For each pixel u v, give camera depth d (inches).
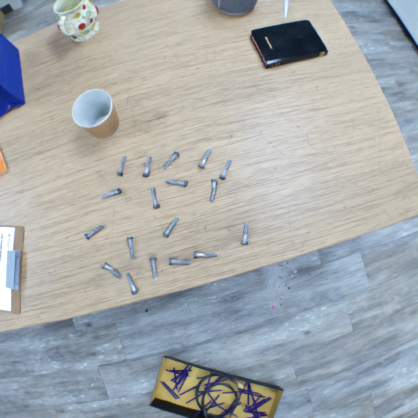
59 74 32.49
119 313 56.94
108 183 30.30
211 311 57.18
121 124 31.36
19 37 67.99
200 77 32.31
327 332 56.54
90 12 29.81
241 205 30.01
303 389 54.66
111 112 27.06
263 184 30.37
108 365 55.21
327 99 32.02
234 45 33.08
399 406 53.53
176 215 29.82
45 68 32.68
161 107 31.69
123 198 30.06
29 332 55.91
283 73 32.49
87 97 27.98
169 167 30.60
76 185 30.26
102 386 54.44
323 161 30.82
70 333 56.11
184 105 31.73
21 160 30.71
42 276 28.71
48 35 33.60
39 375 54.42
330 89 32.24
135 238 29.43
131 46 33.05
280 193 30.23
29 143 31.04
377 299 57.56
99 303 28.37
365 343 56.11
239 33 33.39
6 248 28.94
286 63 32.46
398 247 59.30
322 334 56.48
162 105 31.72
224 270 28.99
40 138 31.13
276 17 33.91
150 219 29.74
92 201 29.99
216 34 33.34
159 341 56.16
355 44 33.45
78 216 29.74
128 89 32.06
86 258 29.06
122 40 33.22
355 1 70.29
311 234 29.59
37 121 31.48
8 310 27.89
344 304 57.43
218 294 57.72
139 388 54.54
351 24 68.60
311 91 32.15
